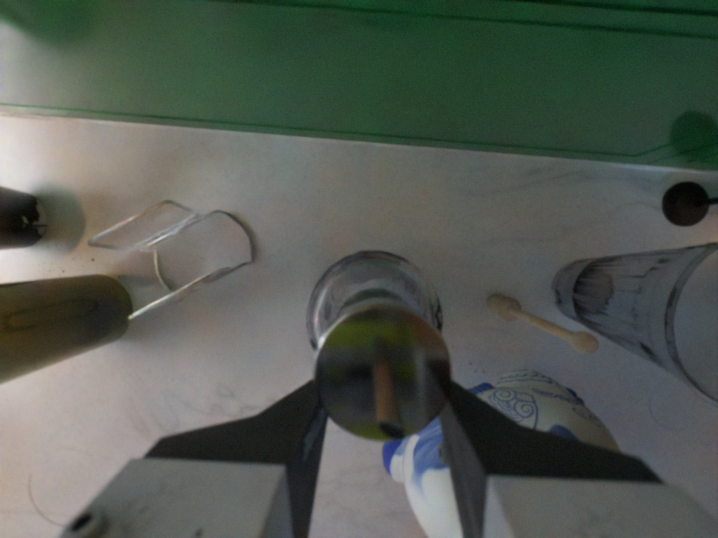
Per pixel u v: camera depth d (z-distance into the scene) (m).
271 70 0.159
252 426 0.077
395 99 0.178
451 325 0.261
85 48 0.154
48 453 0.270
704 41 0.113
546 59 0.132
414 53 0.135
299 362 0.264
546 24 0.112
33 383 0.268
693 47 0.118
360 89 0.170
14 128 0.261
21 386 0.268
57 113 0.249
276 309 0.263
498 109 0.179
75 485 0.271
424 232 0.258
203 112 0.221
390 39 0.128
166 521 0.051
